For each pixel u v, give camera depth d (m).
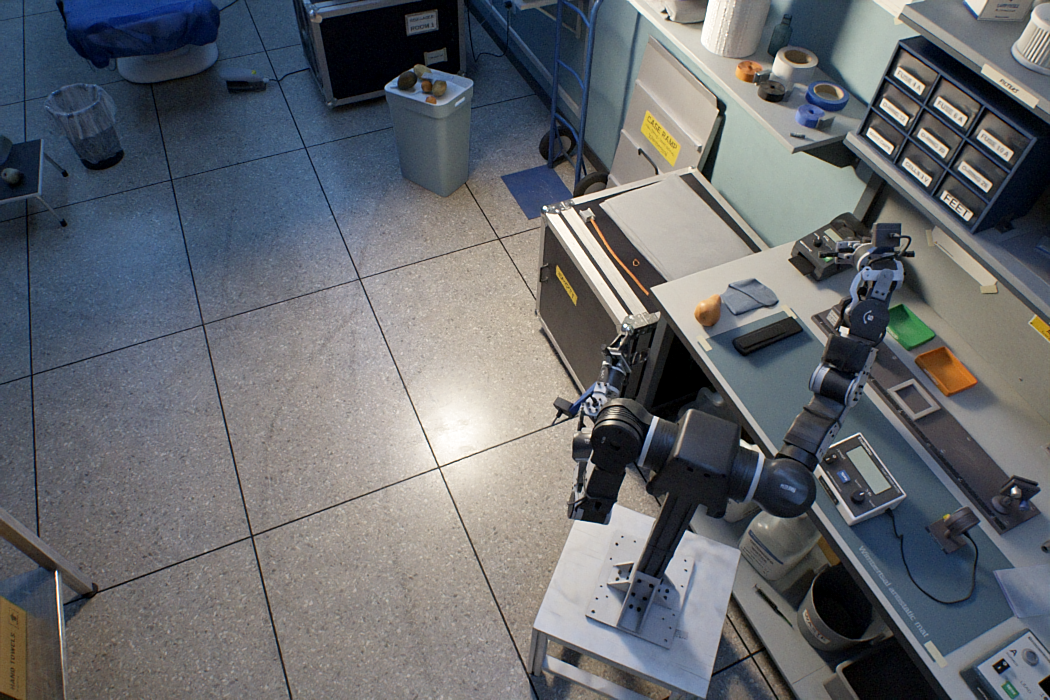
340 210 3.446
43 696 1.882
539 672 2.126
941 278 1.907
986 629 1.429
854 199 2.156
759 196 2.568
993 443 1.704
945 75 1.451
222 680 2.145
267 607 2.285
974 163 1.529
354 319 3.032
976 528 1.566
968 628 1.430
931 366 1.838
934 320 1.941
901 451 1.682
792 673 2.080
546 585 2.361
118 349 2.896
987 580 1.493
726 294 1.965
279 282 3.148
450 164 3.383
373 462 2.620
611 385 1.595
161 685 2.129
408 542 2.437
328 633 2.242
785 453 1.308
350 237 3.334
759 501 1.281
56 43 4.303
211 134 3.783
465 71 4.055
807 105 1.953
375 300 3.101
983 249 1.486
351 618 2.274
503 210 3.481
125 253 3.228
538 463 2.640
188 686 2.130
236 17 4.540
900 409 1.740
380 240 3.328
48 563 2.061
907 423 1.716
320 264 3.222
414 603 2.310
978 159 1.538
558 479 2.602
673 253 2.388
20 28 4.402
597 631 1.818
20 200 3.426
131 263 3.191
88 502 2.482
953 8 1.472
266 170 3.613
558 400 1.630
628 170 3.192
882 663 2.099
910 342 1.885
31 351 2.875
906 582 1.486
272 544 2.415
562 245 2.457
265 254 3.250
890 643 2.067
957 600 1.462
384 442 2.673
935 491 1.620
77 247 3.243
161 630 2.227
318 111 3.935
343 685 2.150
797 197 2.386
